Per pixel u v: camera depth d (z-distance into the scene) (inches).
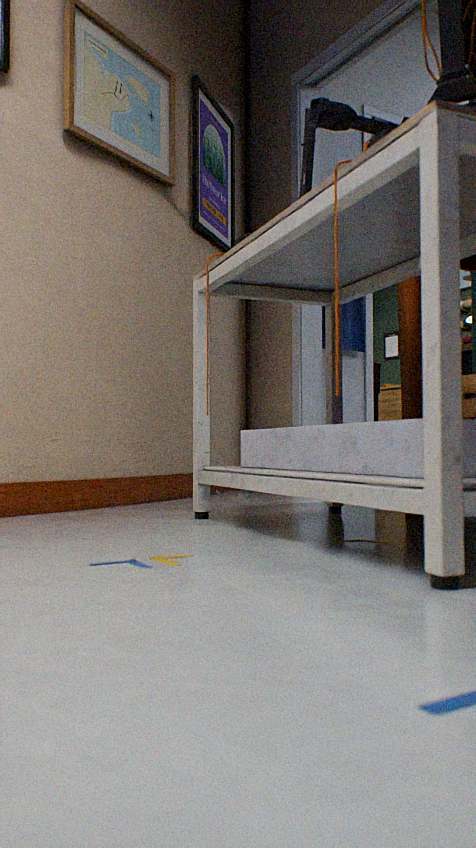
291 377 137.14
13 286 81.03
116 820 14.53
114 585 39.50
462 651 26.56
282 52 141.95
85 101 89.51
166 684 22.90
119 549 53.62
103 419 91.82
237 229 138.09
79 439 88.22
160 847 13.54
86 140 89.49
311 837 13.88
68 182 87.76
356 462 52.23
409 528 67.31
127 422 95.86
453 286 38.73
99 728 19.31
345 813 14.79
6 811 14.89
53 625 30.58
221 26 127.25
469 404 75.78
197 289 77.31
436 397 38.37
